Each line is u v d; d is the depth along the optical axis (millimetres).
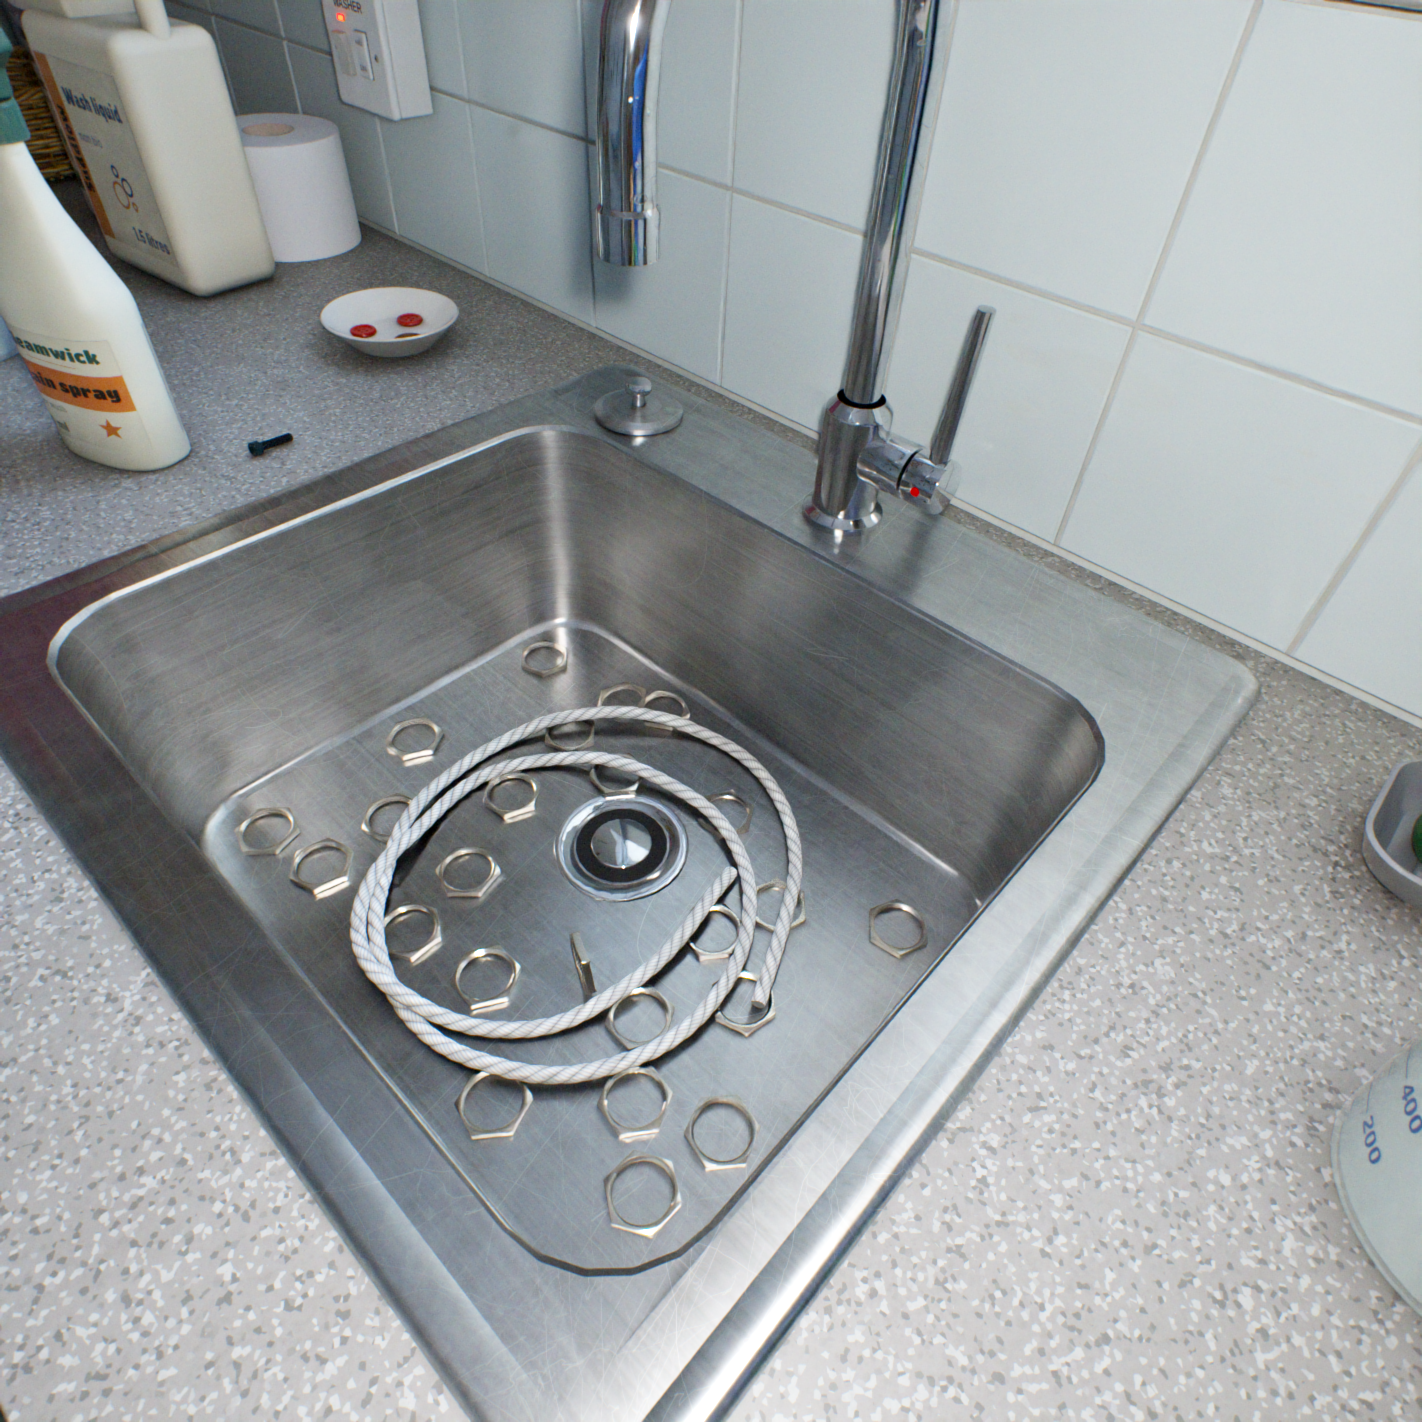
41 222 515
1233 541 521
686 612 694
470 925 573
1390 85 385
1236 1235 312
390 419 677
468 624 721
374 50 754
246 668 597
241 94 1017
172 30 701
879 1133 327
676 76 621
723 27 580
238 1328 279
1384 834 432
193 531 559
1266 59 408
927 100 439
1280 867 425
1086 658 520
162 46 696
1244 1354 288
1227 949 392
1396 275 414
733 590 647
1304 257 434
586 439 680
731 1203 311
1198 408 499
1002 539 606
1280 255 440
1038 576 573
